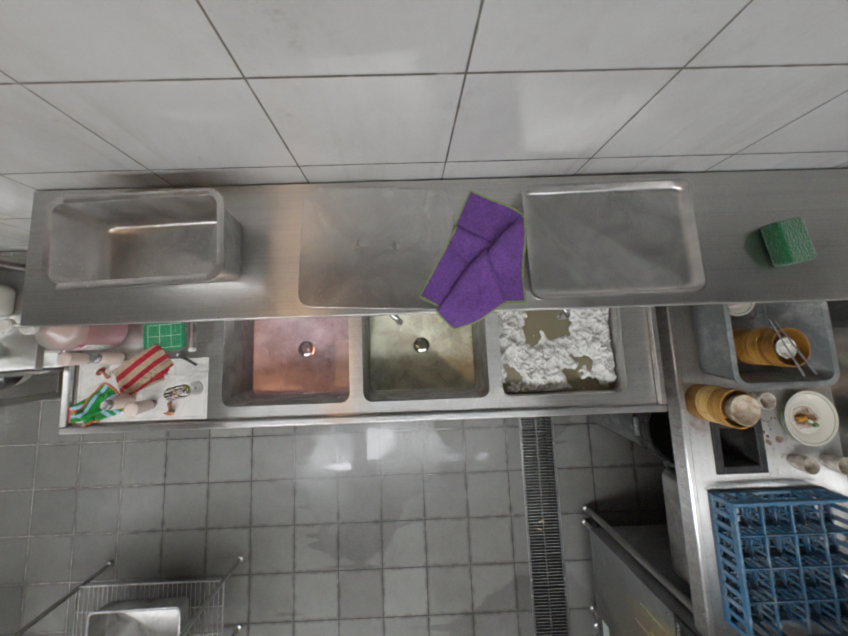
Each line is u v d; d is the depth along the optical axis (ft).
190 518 6.587
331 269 2.031
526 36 1.156
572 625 6.428
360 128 1.623
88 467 6.682
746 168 2.164
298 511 6.623
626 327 4.293
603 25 1.125
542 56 1.241
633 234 2.091
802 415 4.100
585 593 6.498
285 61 1.224
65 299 2.018
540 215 2.100
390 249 2.050
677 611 4.270
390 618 6.410
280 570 6.491
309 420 4.045
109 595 6.408
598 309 4.507
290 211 2.099
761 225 2.120
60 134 1.591
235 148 1.752
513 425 6.864
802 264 2.092
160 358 4.163
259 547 6.537
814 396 4.122
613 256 2.073
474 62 1.257
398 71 1.287
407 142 1.752
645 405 4.127
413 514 6.638
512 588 6.495
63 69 1.225
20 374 3.694
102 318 2.007
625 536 5.879
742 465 4.098
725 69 1.333
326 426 6.824
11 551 6.483
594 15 1.088
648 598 4.676
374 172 2.051
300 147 1.763
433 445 6.800
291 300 2.031
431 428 6.840
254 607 6.409
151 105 1.422
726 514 3.822
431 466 6.751
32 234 2.064
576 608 6.464
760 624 3.795
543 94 1.437
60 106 1.409
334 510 6.632
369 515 6.628
